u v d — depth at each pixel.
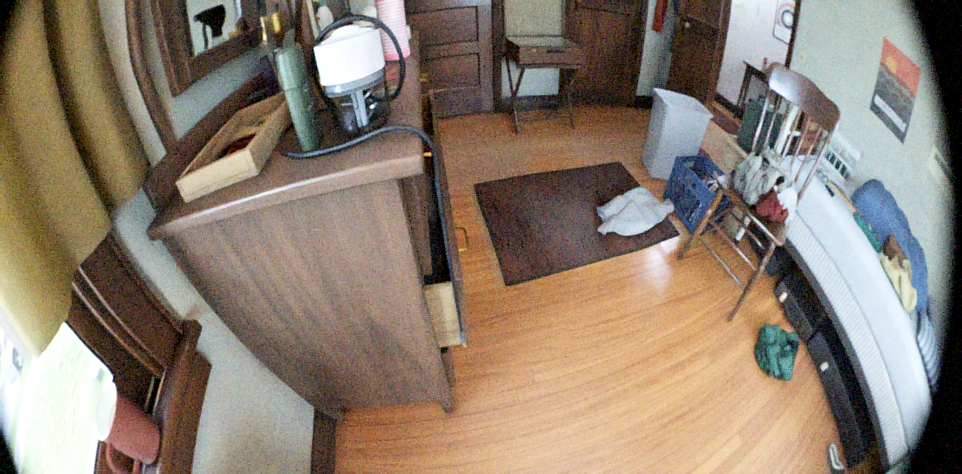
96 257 0.157
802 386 0.574
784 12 1.324
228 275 0.366
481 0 1.882
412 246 0.390
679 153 1.540
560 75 2.314
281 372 0.577
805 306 0.740
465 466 0.761
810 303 0.736
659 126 1.531
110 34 0.138
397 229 0.366
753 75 2.096
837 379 0.403
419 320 0.497
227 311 0.418
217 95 0.482
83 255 0.122
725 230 1.322
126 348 0.200
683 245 1.287
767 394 0.649
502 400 0.906
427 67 2.172
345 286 0.417
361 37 0.265
